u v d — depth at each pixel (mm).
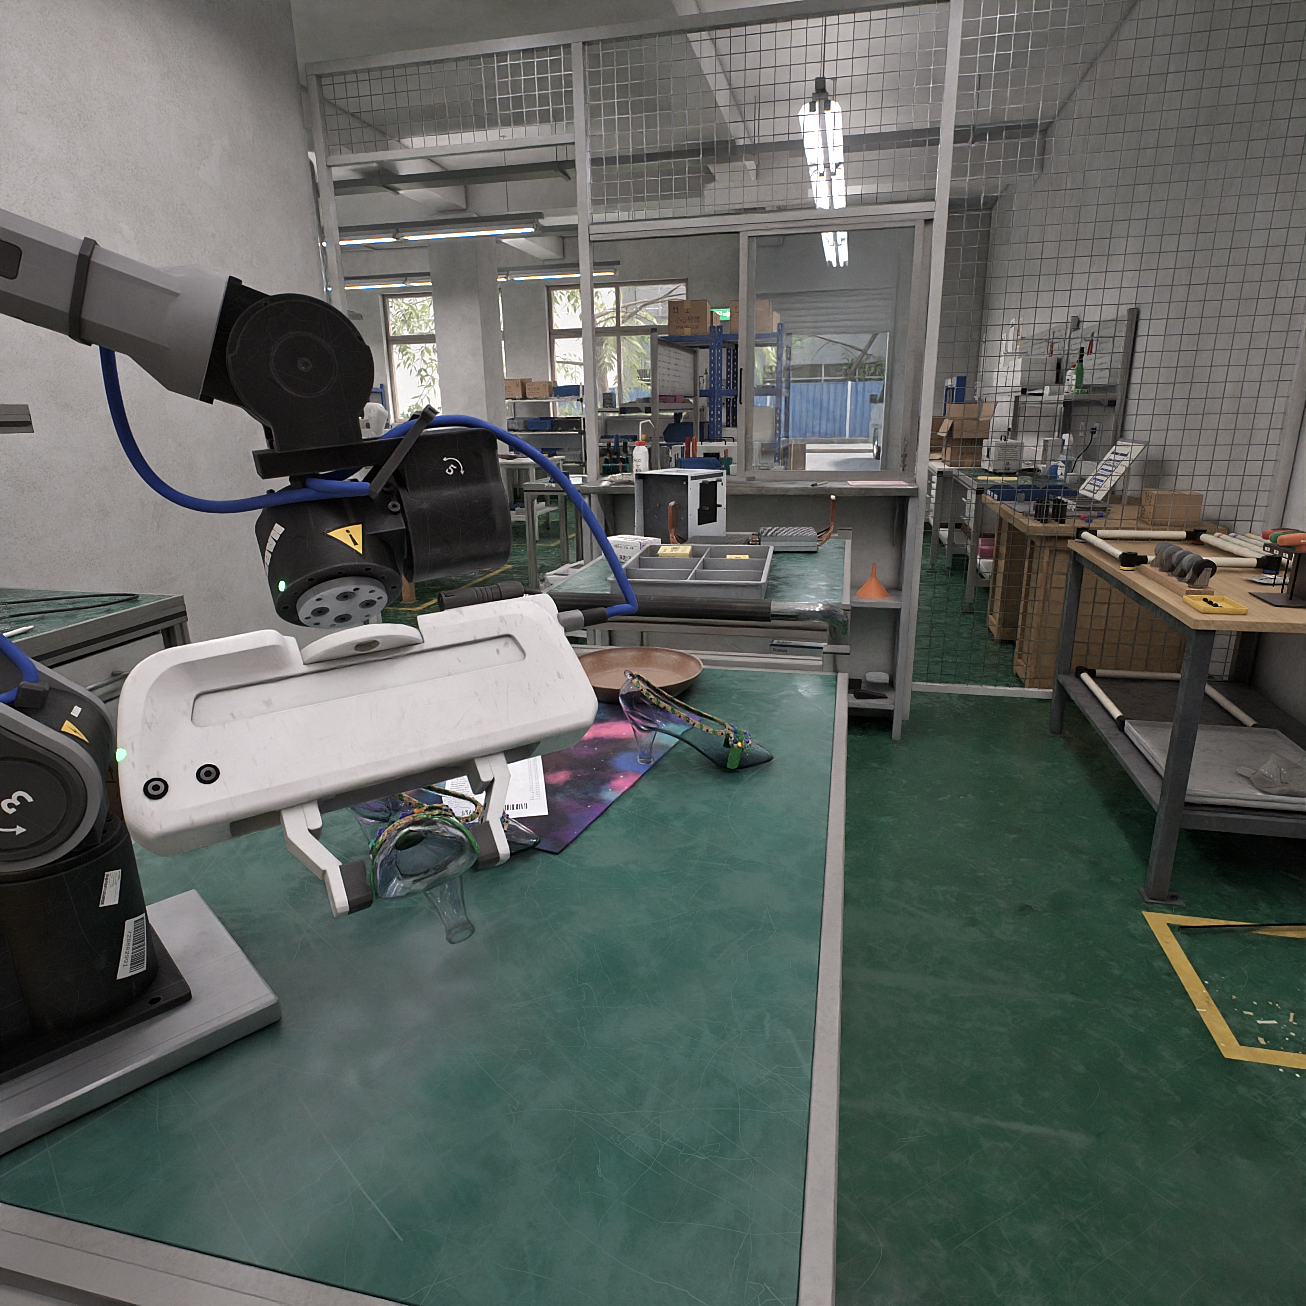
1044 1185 1302
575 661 408
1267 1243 1207
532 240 9529
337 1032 399
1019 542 4103
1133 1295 1140
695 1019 404
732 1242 296
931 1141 1383
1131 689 2816
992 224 9255
